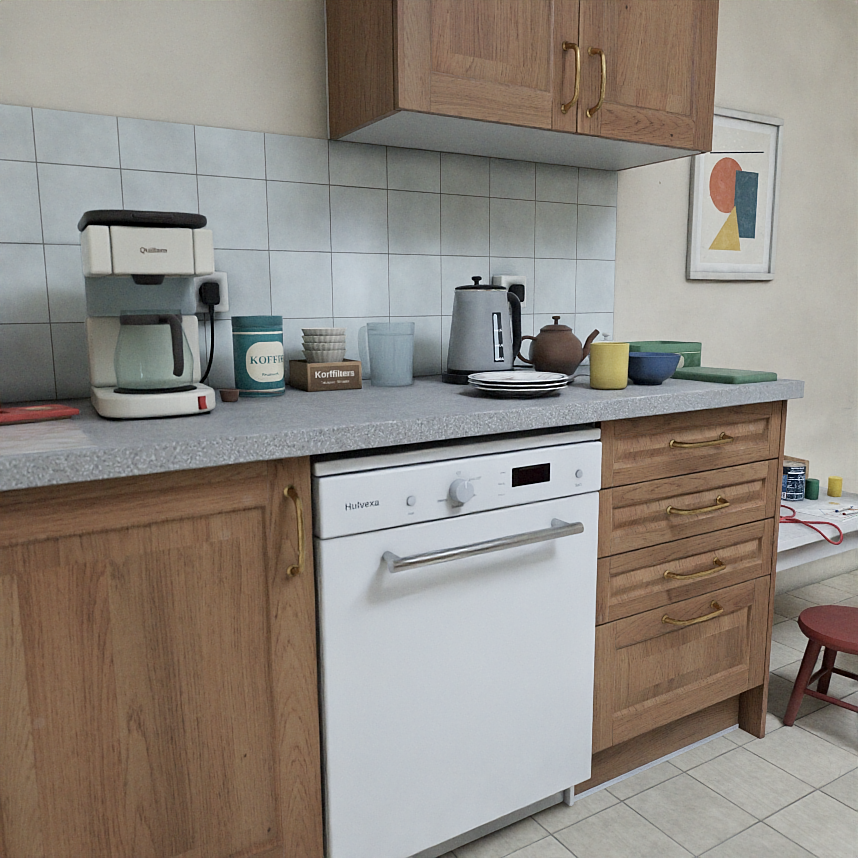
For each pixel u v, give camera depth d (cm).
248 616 117.6
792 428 280.2
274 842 125.2
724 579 177.1
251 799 121.8
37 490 99.7
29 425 119.0
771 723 200.8
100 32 147.7
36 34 142.3
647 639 167.1
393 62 146.4
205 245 125.0
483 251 199.2
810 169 265.6
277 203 169.4
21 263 145.4
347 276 180.4
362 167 178.7
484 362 171.5
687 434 164.5
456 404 140.0
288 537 118.9
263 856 124.2
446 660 136.7
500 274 203.0
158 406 124.2
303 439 113.7
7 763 102.3
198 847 118.2
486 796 146.0
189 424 119.2
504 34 156.2
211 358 160.4
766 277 258.1
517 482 139.1
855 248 285.6
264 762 122.7
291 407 137.9
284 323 173.9
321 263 176.6
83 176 148.9
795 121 258.0
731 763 183.5
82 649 105.4
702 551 171.8
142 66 152.3
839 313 285.8
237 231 165.7
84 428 116.2
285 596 120.0
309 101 170.8
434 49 149.2
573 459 145.5
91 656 106.1
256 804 122.5
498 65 156.6
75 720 106.1
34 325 147.9
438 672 136.1
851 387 296.4
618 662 163.1
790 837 158.0
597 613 156.8
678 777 178.3
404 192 185.2
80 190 148.9
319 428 114.9
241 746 119.7
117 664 108.1
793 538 200.1
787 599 283.9
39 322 148.3
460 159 192.0
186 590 111.8
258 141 165.4
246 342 151.1
